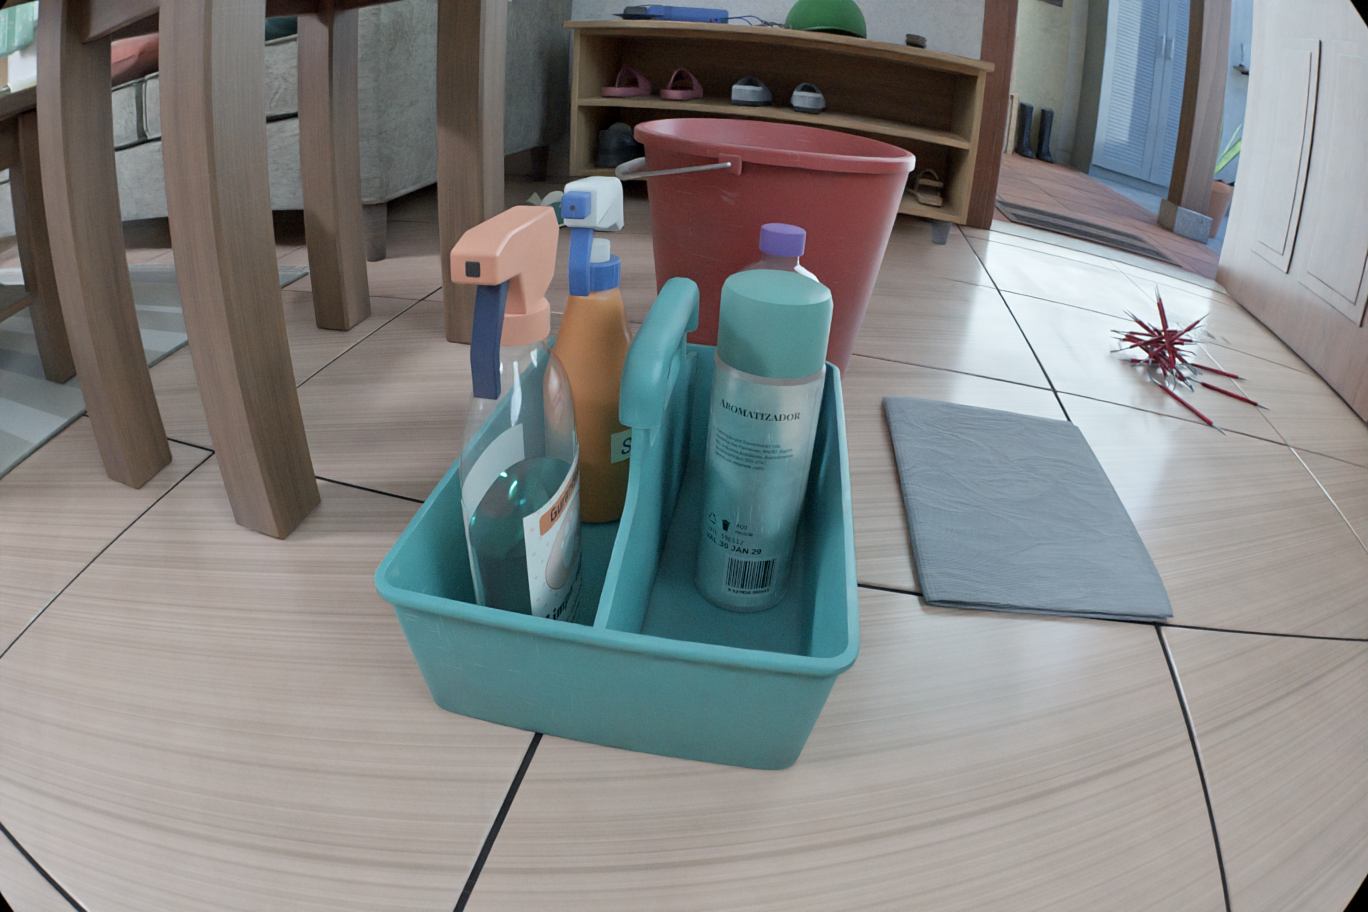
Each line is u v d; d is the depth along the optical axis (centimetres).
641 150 162.9
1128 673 43.2
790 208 61.3
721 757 37.1
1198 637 45.7
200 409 68.3
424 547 38.7
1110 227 206.7
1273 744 35.2
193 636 41.2
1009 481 63.2
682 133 78.3
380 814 32.7
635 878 31.3
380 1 66.0
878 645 46.3
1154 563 54.1
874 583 51.8
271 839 29.7
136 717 34.1
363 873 29.3
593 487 53.6
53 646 36.8
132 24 40.4
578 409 50.3
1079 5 362.0
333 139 74.2
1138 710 40.1
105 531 49.0
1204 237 230.1
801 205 61.2
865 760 38.2
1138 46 331.0
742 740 35.8
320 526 53.3
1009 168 316.2
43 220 61.2
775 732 35.0
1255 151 130.9
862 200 62.5
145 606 42.6
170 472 57.6
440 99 69.3
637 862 32.2
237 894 26.2
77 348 47.3
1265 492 65.4
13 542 45.1
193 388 72.5
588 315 48.5
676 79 155.7
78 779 28.6
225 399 44.9
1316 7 85.3
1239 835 29.5
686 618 47.6
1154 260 174.2
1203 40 190.2
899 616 48.8
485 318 30.8
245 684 38.6
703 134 80.1
